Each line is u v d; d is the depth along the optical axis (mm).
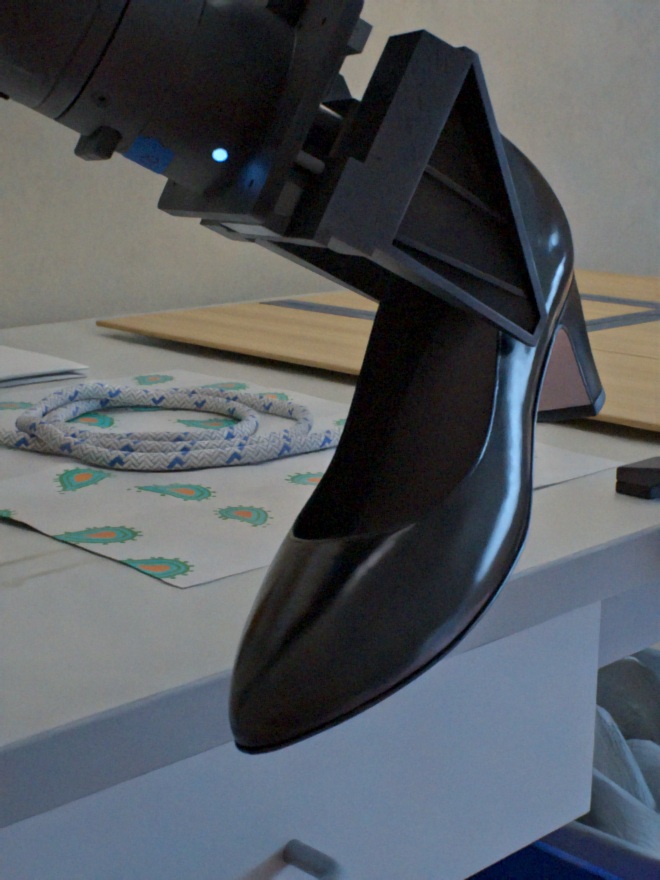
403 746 638
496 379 481
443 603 436
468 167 470
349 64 1587
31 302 1353
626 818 1267
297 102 438
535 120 1825
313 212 438
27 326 1311
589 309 1364
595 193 1938
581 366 540
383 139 434
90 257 1391
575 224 1918
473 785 679
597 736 1380
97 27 430
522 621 650
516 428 481
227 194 461
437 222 469
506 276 481
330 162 442
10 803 469
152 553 659
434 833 664
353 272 548
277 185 437
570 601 674
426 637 431
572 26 1847
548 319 506
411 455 526
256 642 431
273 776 583
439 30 1678
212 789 560
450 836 672
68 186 1361
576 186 1906
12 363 1072
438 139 464
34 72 435
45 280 1360
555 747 721
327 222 431
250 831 579
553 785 726
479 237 475
